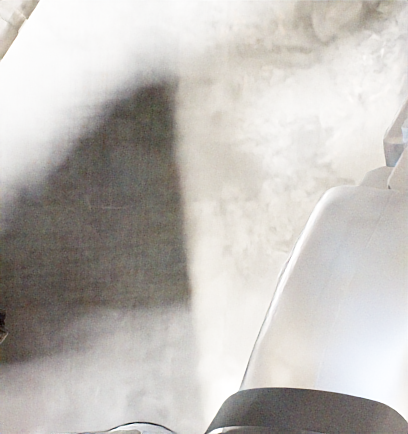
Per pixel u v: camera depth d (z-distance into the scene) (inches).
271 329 8.21
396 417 7.32
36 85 13.58
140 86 14.07
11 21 11.07
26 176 13.93
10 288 14.36
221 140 14.74
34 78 13.54
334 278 8.27
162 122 14.34
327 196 9.07
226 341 15.84
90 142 14.08
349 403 7.38
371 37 15.03
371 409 7.32
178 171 14.66
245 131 14.82
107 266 14.76
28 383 14.92
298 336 8.03
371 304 7.99
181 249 15.07
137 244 14.81
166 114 14.33
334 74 15.01
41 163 13.94
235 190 15.07
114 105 14.03
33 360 14.83
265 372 8.00
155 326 15.33
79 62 13.68
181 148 14.56
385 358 7.69
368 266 8.26
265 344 8.16
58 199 14.18
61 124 13.86
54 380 15.05
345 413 7.31
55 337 14.83
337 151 15.44
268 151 15.05
